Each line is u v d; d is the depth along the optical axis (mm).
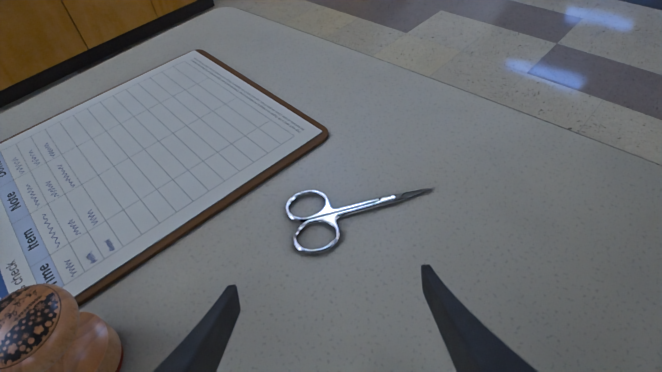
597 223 250
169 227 273
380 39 1923
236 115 353
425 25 1980
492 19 1966
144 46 471
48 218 289
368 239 258
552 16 1940
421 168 296
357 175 297
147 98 385
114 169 319
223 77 398
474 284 230
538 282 227
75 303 186
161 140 339
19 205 301
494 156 298
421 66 1733
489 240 249
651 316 208
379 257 248
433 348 208
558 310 215
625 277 224
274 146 320
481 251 245
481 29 1908
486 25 1930
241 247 262
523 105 1496
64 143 349
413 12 2087
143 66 438
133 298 244
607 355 197
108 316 237
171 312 235
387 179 292
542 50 1740
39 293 182
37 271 258
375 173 297
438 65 1728
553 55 1707
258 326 225
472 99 346
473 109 337
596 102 1473
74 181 314
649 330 203
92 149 339
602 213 255
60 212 292
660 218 248
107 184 308
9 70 1719
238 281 245
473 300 224
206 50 449
